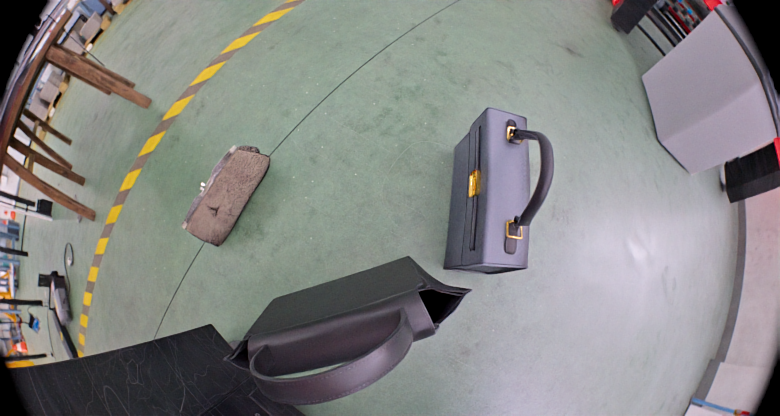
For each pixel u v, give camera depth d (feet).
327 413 1.434
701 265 1.543
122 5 2.543
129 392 0.462
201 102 1.777
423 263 1.582
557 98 1.776
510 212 0.989
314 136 1.702
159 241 1.595
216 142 1.709
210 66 1.840
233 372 1.146
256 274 1.568
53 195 0.882
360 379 0.560
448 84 1.769
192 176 1.671
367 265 1.580
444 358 1.496
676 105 1.303
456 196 1.472
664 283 1.533
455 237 1.392
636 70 1.933
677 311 1.479
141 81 1.892
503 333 1.515
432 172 1.664
